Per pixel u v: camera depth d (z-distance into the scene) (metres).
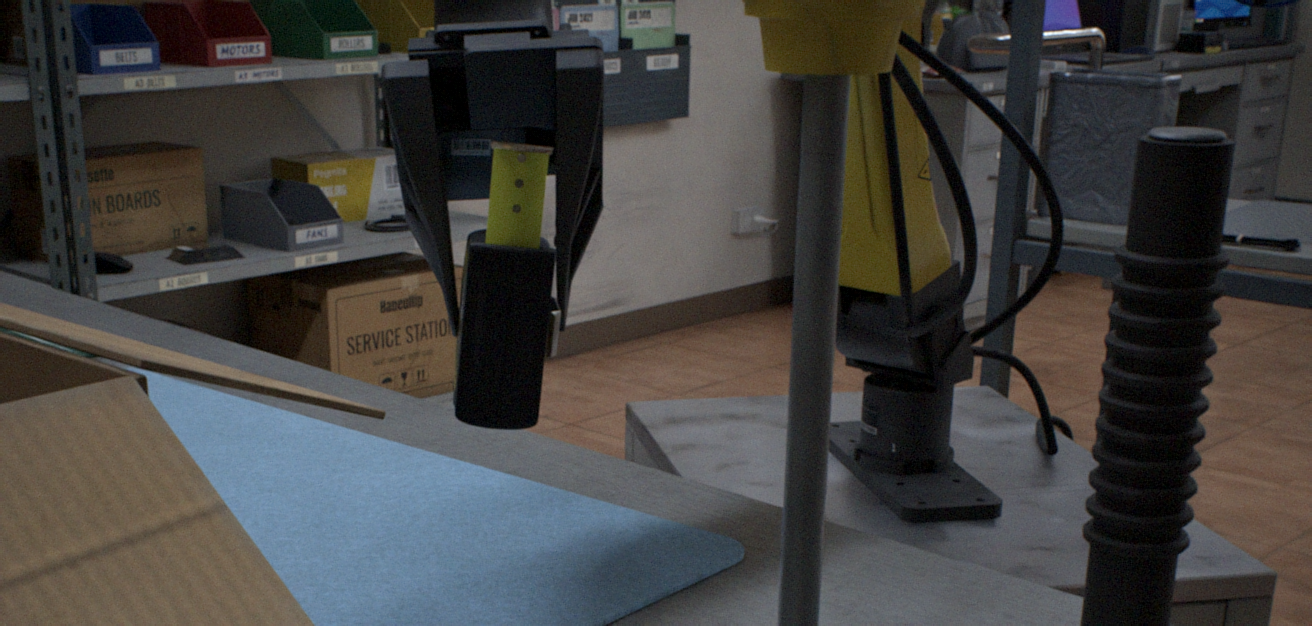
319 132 3.886
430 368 3.789
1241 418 4.100
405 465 0.967
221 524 0.485
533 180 0.686
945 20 4.800
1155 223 0.458
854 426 1.241
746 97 4.990
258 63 3.239
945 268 1.080
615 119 4.522
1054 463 1.187
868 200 1.042
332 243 3.489
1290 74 6.062
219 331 3.859
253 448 0.999
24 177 3.281
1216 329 5.011
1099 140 1.933
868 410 1.138
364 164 3.747
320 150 3.936
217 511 0.487
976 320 4.975
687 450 1.218
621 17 4.519
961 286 0.911
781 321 5.119
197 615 0.459
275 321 3.724
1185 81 5.490
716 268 5.087
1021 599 0.782
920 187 1.053
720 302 5.128
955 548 1.025
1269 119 6.028
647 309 4.895
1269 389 4.358
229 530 0.484
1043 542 1.035
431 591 0.783
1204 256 0.459
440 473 0.953
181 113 3.649
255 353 1.238
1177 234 0.456
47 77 2.917
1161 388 0.468
